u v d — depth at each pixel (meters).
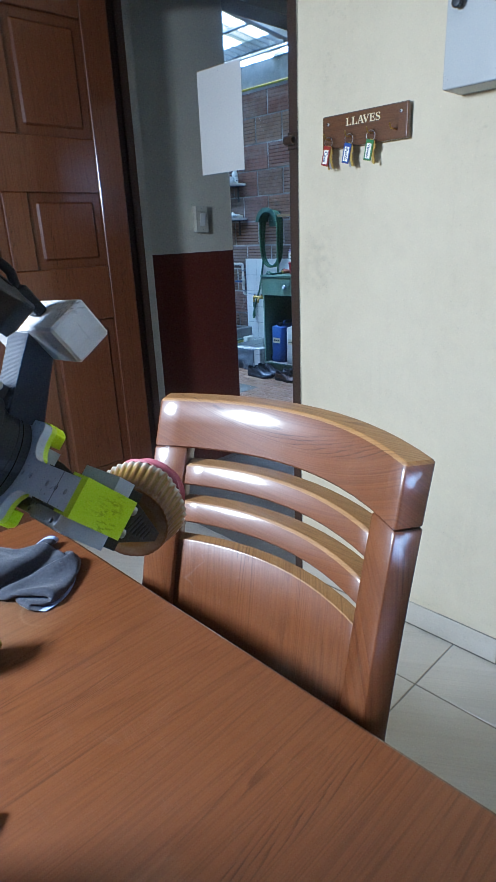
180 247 2.760
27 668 0.616
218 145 2.054
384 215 1.521
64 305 0.314
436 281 1.469
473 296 1.413
